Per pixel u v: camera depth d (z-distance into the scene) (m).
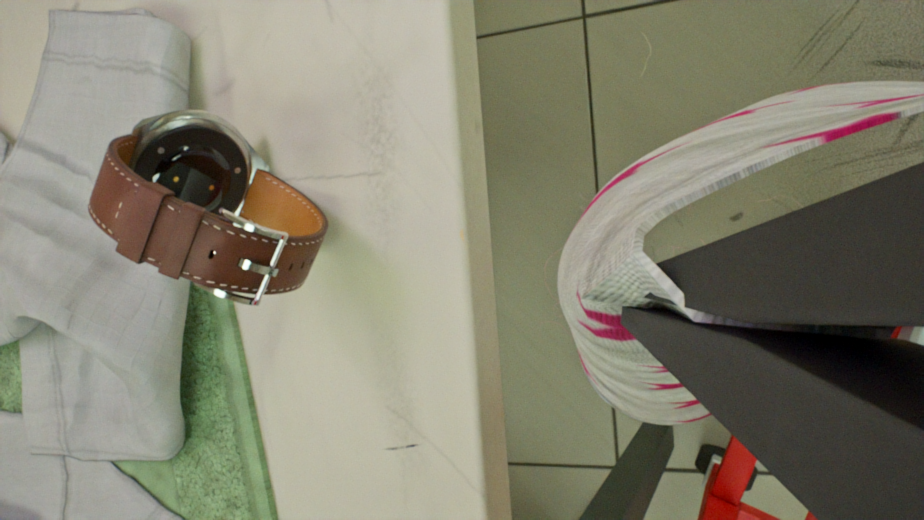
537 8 1.028
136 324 0.268
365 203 0.270
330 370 0.277
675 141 0.154
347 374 0.274
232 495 0.290
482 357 0.262
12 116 0.337
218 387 0.291
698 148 0.113
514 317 1.049
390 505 0.268
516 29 1.042
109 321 0.266
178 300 0.279
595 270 0.066
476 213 0.267
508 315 1.052
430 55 0.259
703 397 0.053
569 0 1.011
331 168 0.275
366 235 0.270
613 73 0.991
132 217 0.210
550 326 1.030
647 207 0.075
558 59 1.018
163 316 0.274
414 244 0.263
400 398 0.266
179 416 0.283
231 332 0.289
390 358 0.267
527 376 1.043
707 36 0.946
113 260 0.283
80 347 0.315
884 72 0.872
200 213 0.209
